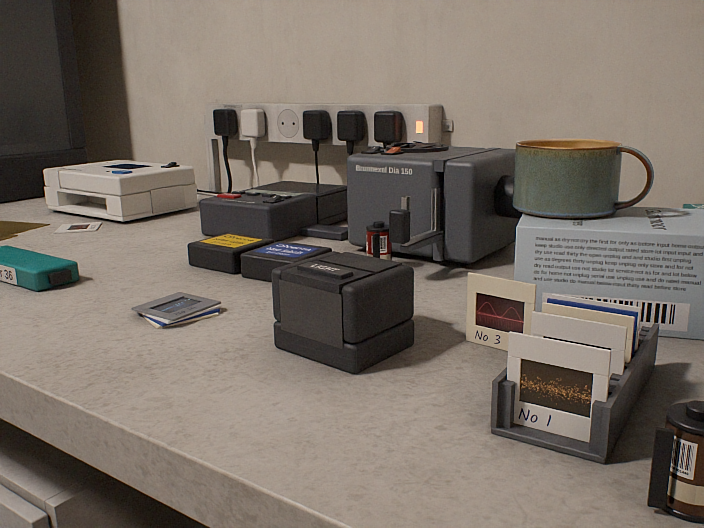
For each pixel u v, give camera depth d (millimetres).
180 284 625
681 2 690
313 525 293
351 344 423
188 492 344
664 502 282
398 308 448
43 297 595
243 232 784
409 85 895
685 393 393
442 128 877
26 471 654
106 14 1226
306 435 355
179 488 348
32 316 546
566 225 490
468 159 639
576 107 775
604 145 546
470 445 342
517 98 813
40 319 539
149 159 1245
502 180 665
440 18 848
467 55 838
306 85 995
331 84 968
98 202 991
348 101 958
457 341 477
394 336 449
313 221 832
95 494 632
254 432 359
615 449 336
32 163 1104
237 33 1052
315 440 350
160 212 938
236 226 788
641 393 394
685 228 473
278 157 1059
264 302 570
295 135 981
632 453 332
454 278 627
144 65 1196
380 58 912
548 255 489
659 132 729
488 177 649
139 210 909
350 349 422
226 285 619
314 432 358
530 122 810
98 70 1275
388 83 913
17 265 624
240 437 354
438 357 451
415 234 674
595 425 324
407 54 887
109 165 1002
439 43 857
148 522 689
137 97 1226
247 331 504
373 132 901
